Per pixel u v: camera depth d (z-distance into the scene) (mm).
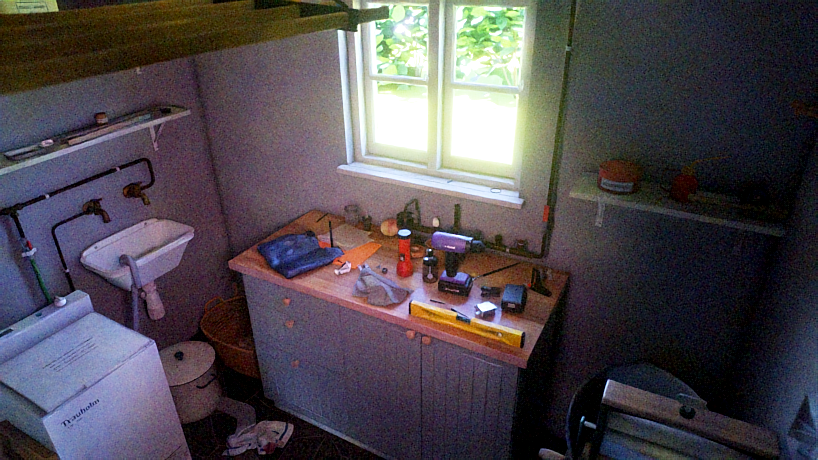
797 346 1179
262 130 2500
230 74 2450
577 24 1633
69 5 1970
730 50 1459
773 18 1381
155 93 2394
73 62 514
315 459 2301
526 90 1858
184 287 2793
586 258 1950
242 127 2559
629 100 1651
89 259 2251
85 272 2273
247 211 2809
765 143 1511
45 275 2114
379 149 2347
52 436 1647
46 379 1730
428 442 2016
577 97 1726
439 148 2156
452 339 1688
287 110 2370
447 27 1959
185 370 2415
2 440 1796
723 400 1873
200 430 2450
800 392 1093
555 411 2332
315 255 2133
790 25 1371
